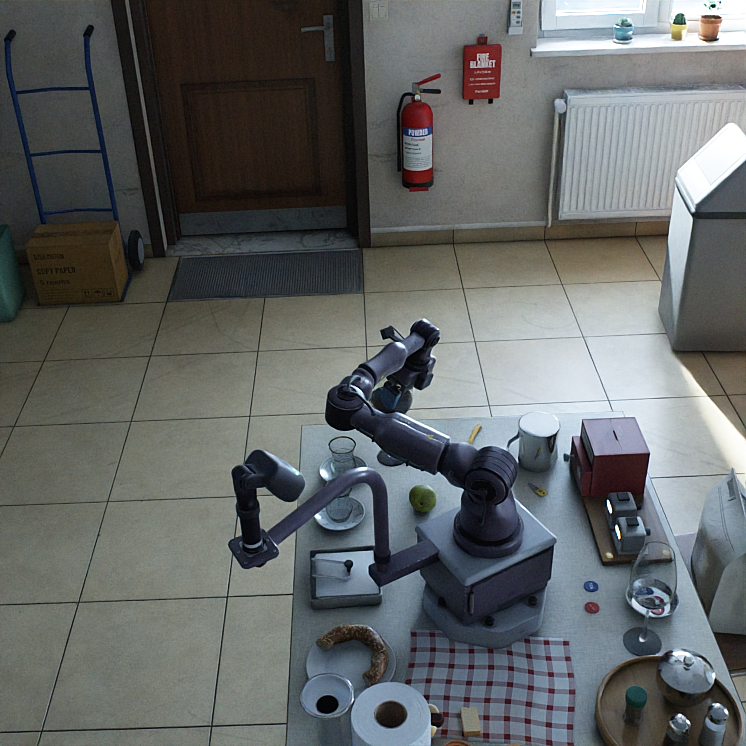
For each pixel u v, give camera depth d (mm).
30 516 3253
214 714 2565
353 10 4191
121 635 2804
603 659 1753
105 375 3957
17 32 4220
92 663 2722
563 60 4340
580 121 4361
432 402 3710
